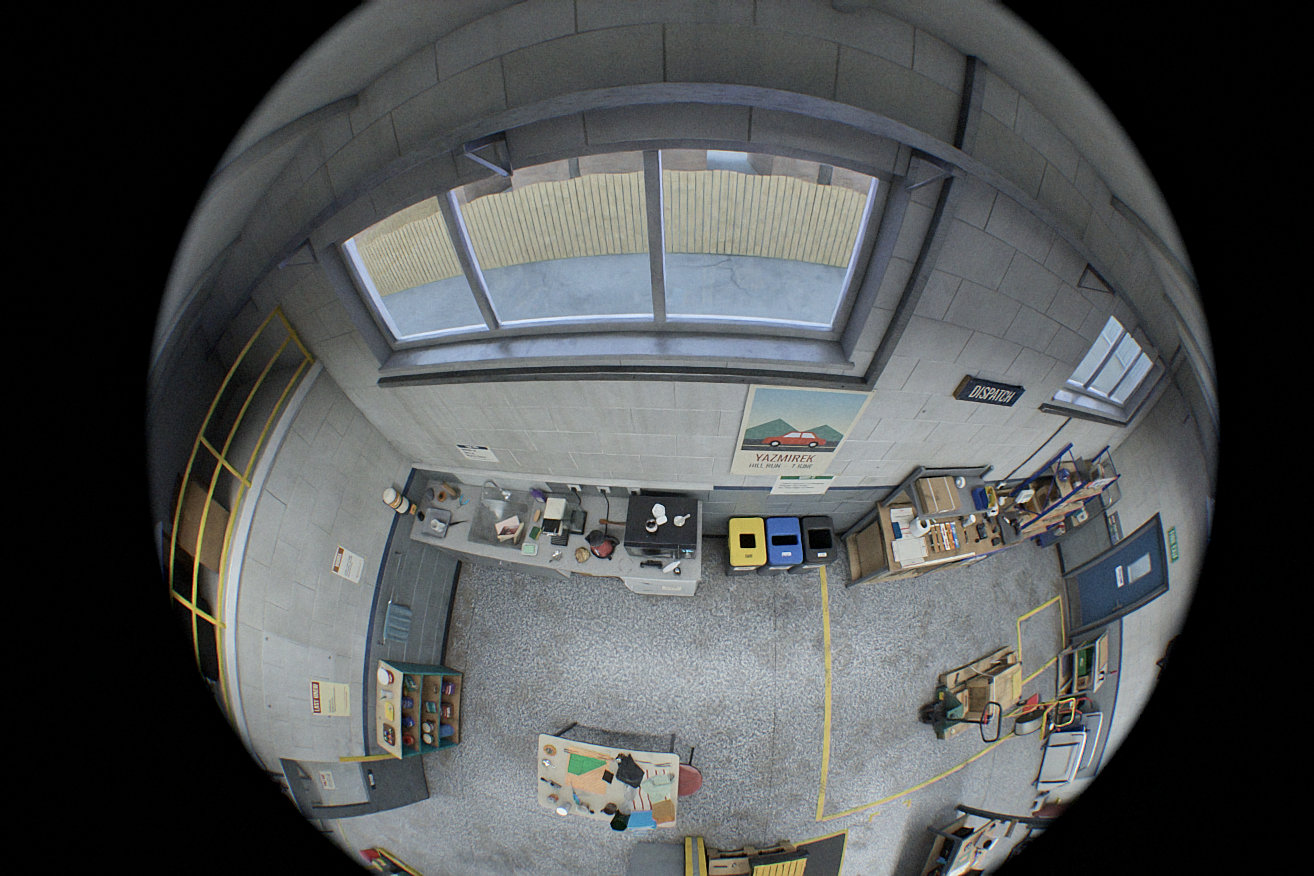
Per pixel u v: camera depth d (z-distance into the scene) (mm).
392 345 1406
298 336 1066
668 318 1368
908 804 1265
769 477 2162
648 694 2367
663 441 1859
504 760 1806
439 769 1531
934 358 1216
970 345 1115
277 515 890
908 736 1836
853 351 1250
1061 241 542
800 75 463
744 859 1023
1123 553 1226
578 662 2515
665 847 1302
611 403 1605
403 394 1568
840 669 2409
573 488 2303
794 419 1620
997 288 854
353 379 1437
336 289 918
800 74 461
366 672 1299
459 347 1395
